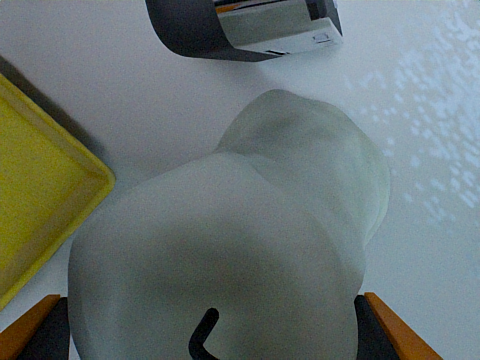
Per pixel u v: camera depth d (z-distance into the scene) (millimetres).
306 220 82
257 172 90
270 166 102
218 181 83
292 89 194
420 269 198
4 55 191
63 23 191
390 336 89
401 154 196
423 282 198
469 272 199
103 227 82
